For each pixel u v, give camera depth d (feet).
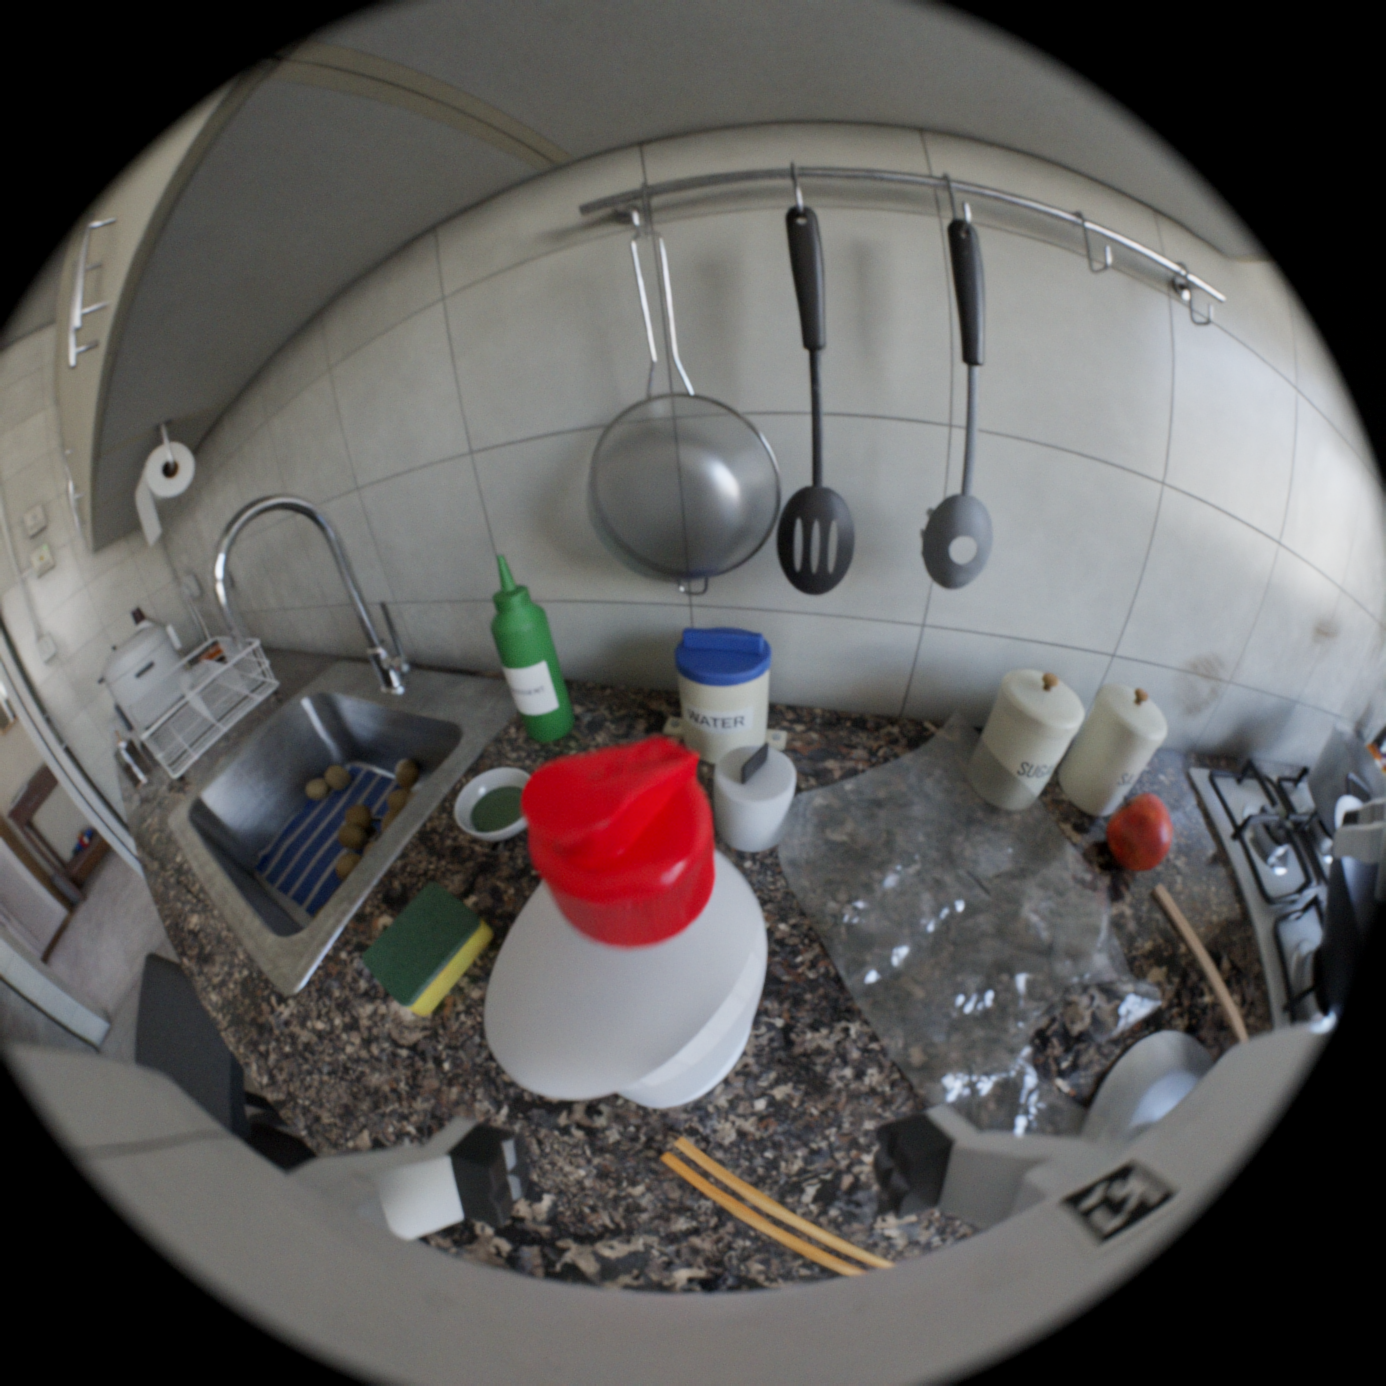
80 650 2.080
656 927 0.221
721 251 0.790
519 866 1.165
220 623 3.403
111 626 2.522
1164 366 0.422
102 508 1.348
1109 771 0.875
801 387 0.988
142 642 1.978
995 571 1.080
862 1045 0.670
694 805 0.235
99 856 3.732
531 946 0.258
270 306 0.807
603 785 0.209
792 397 1.014
